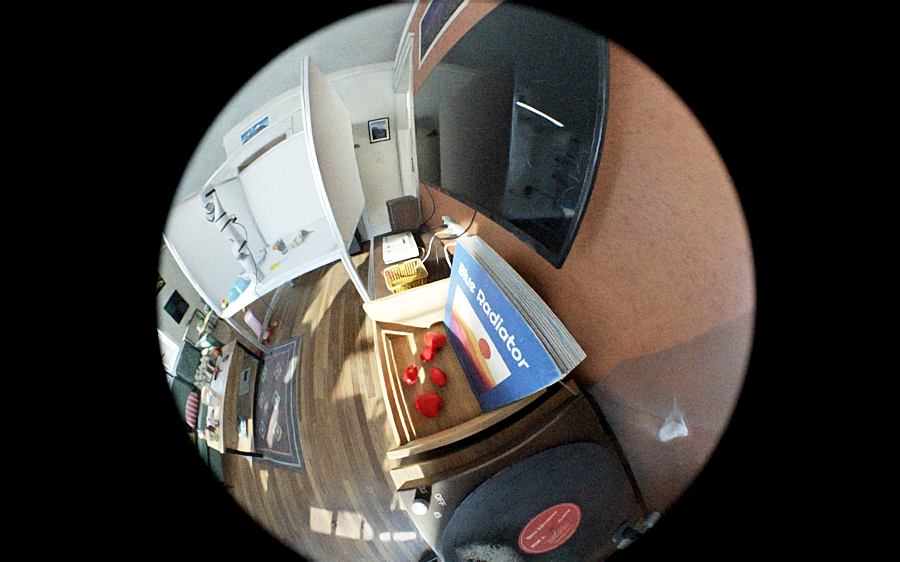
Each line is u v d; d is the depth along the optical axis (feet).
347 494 1.078
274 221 3.057
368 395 2.772
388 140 4.350
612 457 0.279
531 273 1.216
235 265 1.718
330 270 5.749
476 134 0.790
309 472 1.106
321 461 1.449
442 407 1.216
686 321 0.192
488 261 0.909
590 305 0.768
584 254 0.720
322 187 1.459
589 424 0.502
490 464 0.458
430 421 1.126
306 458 1.339
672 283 0.259
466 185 1.225
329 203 1.698
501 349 0.821
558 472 0.331
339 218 2.116
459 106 0.731
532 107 0.353
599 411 0.716
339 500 0.885
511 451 0.493
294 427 1.750
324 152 1.282
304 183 2.981
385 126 3.770
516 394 0.735
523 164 0.624
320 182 1.389
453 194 1.528
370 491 1.296
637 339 0.475
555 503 0.214
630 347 0.519
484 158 0.862
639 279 0.434
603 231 0.557
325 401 2.478
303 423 1.932
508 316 0.729
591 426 0.490
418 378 1.393
